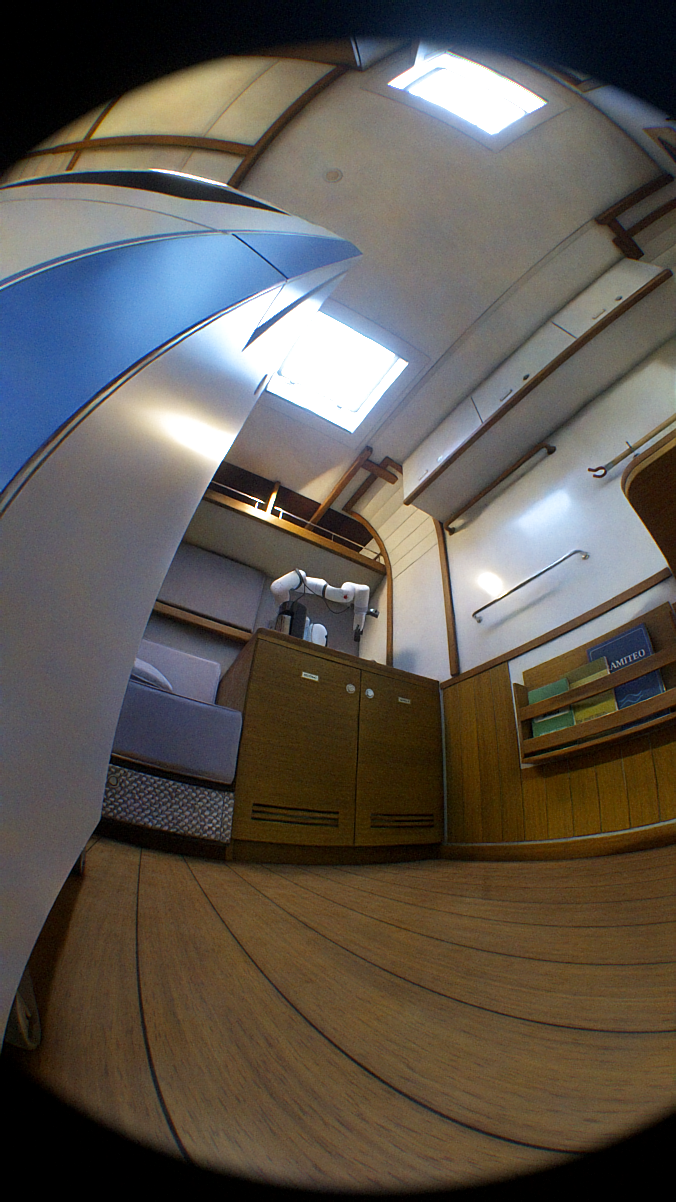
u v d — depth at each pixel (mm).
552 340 1153
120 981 114
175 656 1579
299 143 471
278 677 1179
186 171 477
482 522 1713
